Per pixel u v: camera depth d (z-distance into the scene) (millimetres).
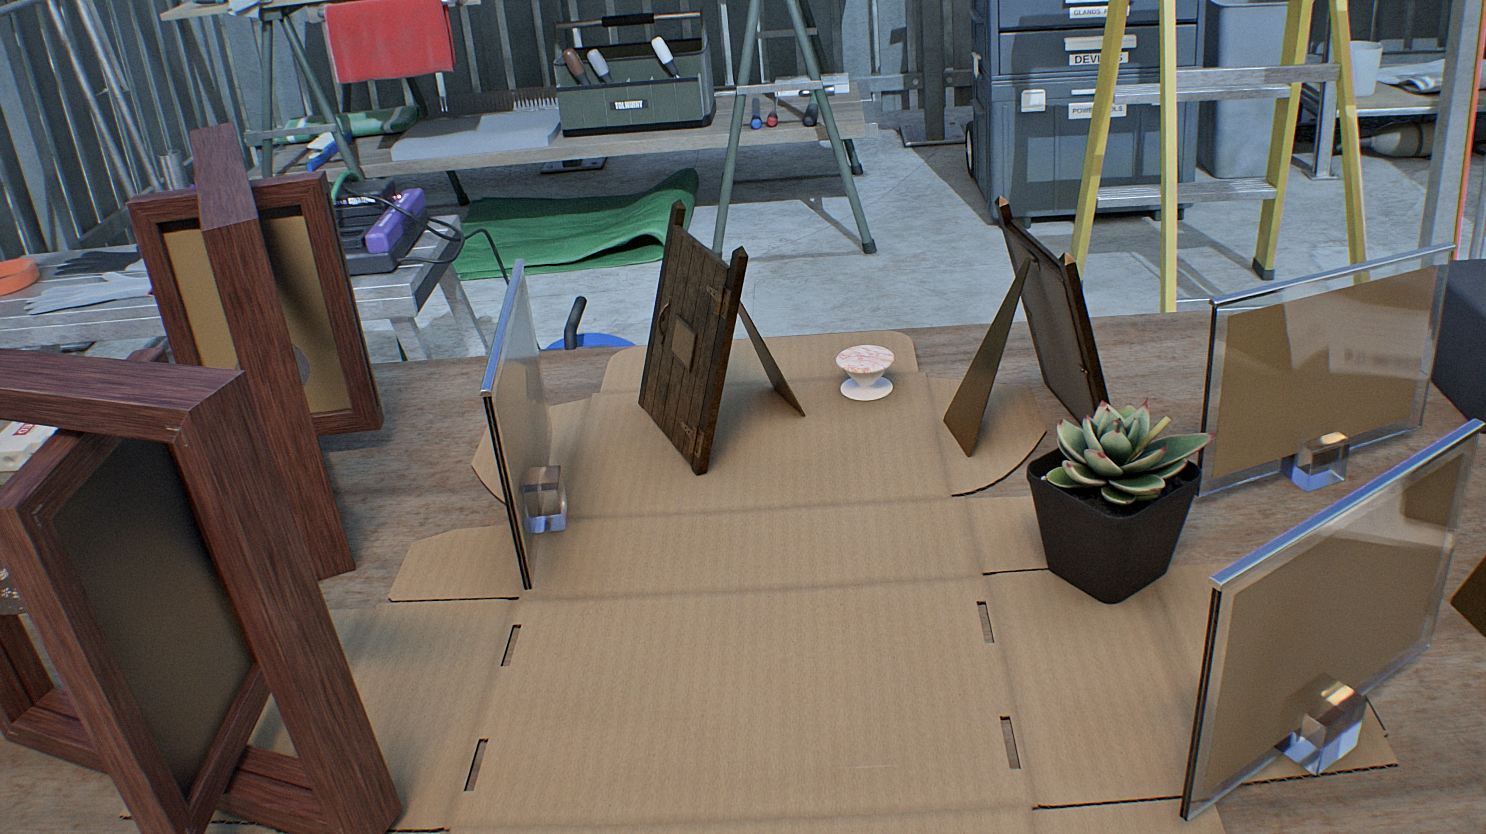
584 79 3148
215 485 414
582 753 555
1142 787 507
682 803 523
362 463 816
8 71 2804
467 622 649
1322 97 3407
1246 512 684
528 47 3954
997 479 733
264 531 437
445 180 4102
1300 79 2193
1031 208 3235
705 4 3882
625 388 877
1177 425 775
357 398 800
